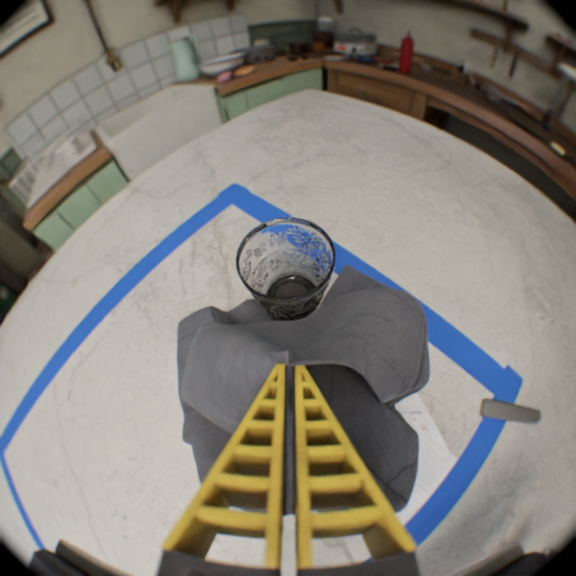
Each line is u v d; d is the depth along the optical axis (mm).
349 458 56
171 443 212
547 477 115
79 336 285
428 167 395
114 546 129
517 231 304
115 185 647
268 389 88
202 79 815
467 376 215
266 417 82
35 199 470
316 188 378
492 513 121
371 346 148
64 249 393
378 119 509
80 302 316
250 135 499
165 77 845
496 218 322
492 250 291
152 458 202
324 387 190
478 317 246
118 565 111
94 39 452
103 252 365
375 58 816
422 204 345
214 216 368
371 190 367
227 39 874
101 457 197
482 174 385
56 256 387
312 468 61
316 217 346
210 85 673
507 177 381
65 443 201
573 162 366
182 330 260
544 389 179
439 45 729
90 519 145
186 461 201
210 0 625
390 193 361
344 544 143
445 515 139
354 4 805
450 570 93
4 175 512
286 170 410
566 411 151
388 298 212
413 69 764
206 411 156
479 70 680
